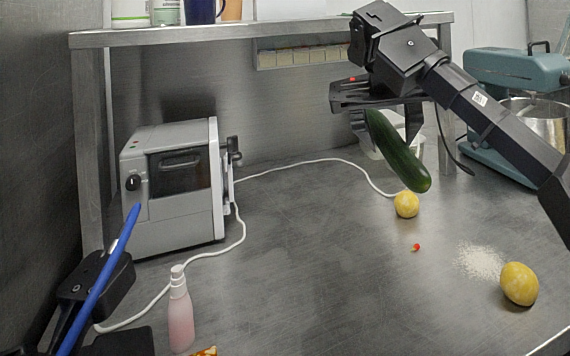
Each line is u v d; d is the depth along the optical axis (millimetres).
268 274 628
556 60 900
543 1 1588
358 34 400
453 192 887
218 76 1089
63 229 647
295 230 761
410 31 370
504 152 278
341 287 590
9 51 506
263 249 699
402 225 761
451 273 607
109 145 995
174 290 480
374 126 499
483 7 1585
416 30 372
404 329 500
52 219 606
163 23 807
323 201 879
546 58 897
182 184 753
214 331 507
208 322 524
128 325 518
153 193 708
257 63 1034
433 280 594
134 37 685
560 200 234
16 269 480
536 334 474
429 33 974
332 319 524
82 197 641
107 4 1012
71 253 673
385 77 351
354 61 432
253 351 473
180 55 1049
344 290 583
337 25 858
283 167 1075
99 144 672
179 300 479
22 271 495
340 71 1252
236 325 518
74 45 644
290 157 1163
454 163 990
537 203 806
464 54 1140
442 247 679
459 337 480
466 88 320
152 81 1015
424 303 545
